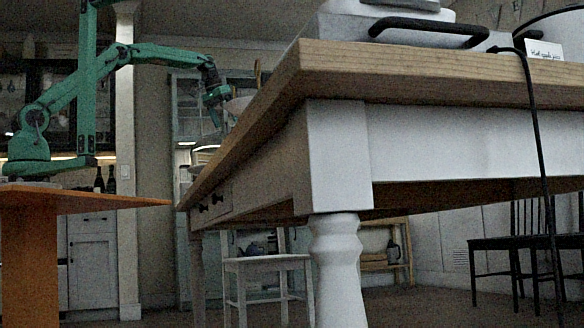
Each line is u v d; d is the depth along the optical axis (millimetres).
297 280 4223
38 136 1193
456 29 570
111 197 1134
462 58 550
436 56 539
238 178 1074
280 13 4369
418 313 3105
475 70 553
